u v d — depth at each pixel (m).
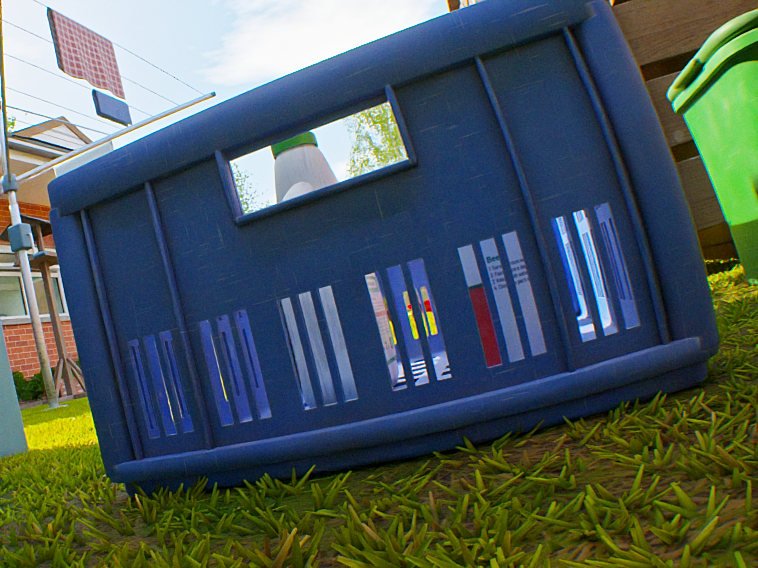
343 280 0.291
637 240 0.219
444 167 0.266
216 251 0.324
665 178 0.209
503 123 0.246
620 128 0.220
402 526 0.174
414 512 0.181
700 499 0.114
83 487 0.402
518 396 0.243
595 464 0.174
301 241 0.301
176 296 0.331
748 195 0.353
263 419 0.310
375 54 0.274
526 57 0.244
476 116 0.258
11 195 3.252
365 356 0.285
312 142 0.500
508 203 0.251
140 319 0.347
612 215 0.227
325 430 0.288
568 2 0.226
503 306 0.302
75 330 0.362
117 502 0.351
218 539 0.230
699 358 0.200
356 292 0.287
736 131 0.339
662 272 0.213
